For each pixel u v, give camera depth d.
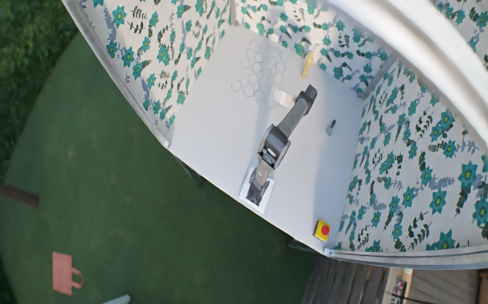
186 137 1.063
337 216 0.960
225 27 1.286
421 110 0.534
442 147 0.387
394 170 0.621
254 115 1.122
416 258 0.348
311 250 1.142
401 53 0.091
